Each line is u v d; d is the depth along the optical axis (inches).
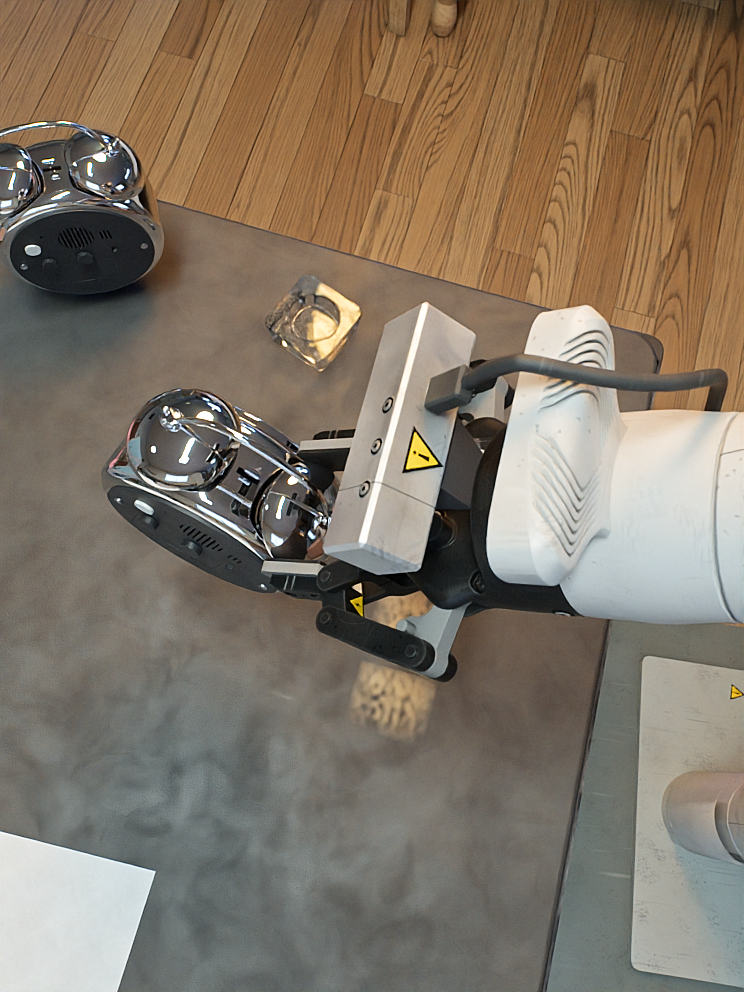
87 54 64.22
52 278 24.47
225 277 27.10
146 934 21.21
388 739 23.02
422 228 61.56
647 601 10.43
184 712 22.89
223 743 22.71
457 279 60.44
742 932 37.13
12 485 24.51
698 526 9.68
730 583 9.70
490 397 13.72
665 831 38.19
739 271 62.23
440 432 10.71
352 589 13.92
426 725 23.20
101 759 22.39
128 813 22.03
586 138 65.03
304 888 21.77
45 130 61.88
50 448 24.93
